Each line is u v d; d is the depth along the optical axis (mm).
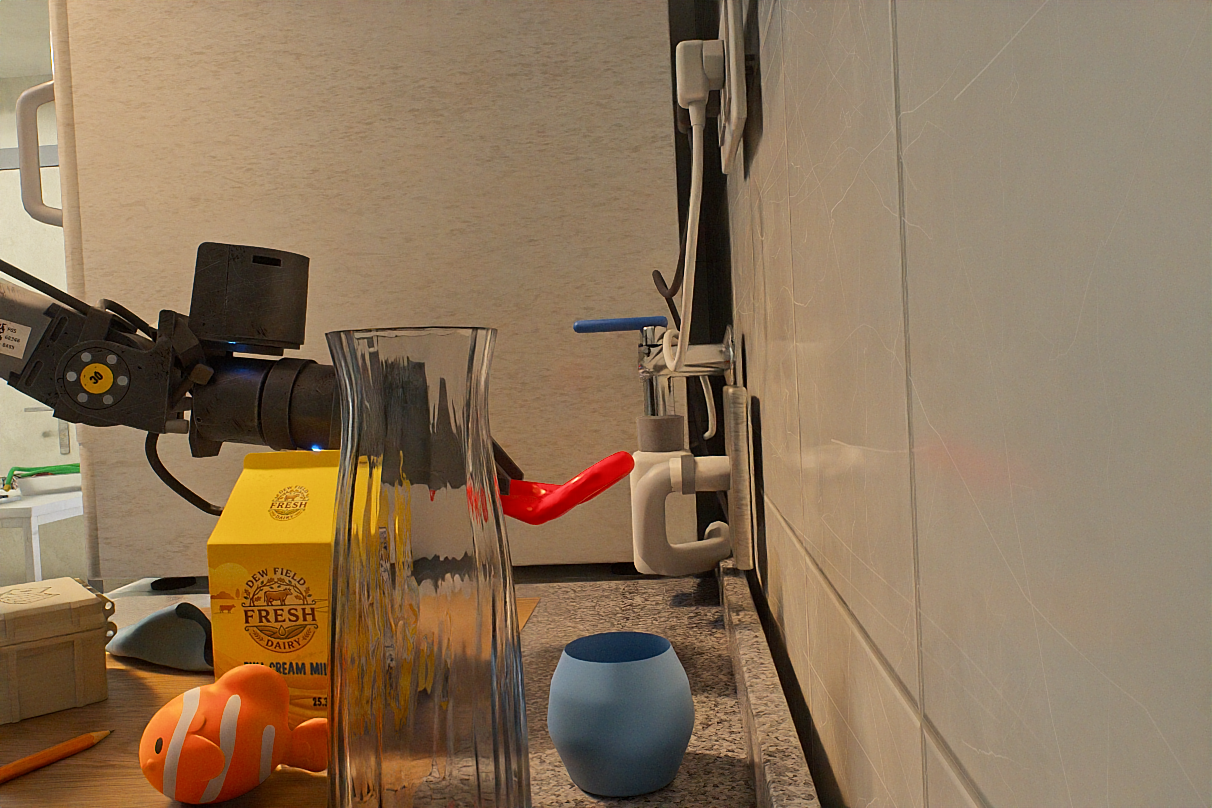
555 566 940
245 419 585
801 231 376
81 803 424
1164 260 99
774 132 453
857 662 295
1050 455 133
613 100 839
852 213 269
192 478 881
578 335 848
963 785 184
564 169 844
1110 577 116
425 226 856
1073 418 124
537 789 416
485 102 848
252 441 598
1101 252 114
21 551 3950
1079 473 123
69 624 553
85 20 876
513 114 847
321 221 864
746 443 609
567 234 846
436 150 853
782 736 361
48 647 546
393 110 855
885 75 221
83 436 888
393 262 860
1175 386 98
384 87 855
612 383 847
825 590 356
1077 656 127
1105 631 118
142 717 533
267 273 585
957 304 173
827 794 378
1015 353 144
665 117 836
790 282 419
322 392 581
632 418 847
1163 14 97
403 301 860
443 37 849
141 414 564
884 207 228
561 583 826
